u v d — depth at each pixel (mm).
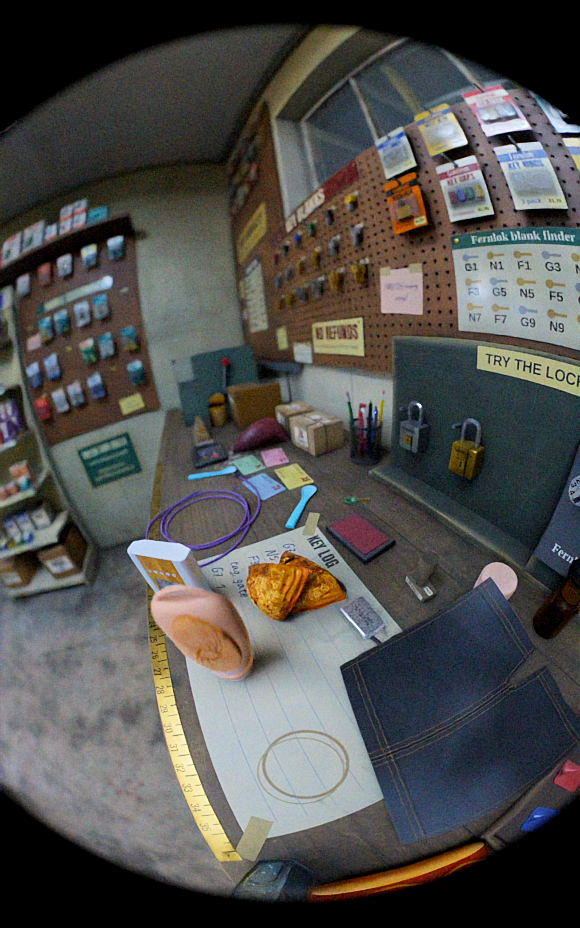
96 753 334
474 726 107
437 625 229
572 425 182
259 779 101
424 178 220
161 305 1256
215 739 139
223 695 188
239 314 1491
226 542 415
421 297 385
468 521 354
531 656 145
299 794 85
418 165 207
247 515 479
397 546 363
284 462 658
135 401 1406
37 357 965
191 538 429
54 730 325
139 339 1271
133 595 1266
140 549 261
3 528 1109
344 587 312
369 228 403
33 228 448
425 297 378
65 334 1017
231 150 757
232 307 1453
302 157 524
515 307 231
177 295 1272
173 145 564
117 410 1371
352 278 529
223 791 84
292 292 812
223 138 625
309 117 351
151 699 697
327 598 288
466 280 284
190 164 809
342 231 476
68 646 834
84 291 965
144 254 1053
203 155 760
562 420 195
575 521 157
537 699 93
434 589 268
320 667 216
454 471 364
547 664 124
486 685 141
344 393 776
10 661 537
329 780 98
